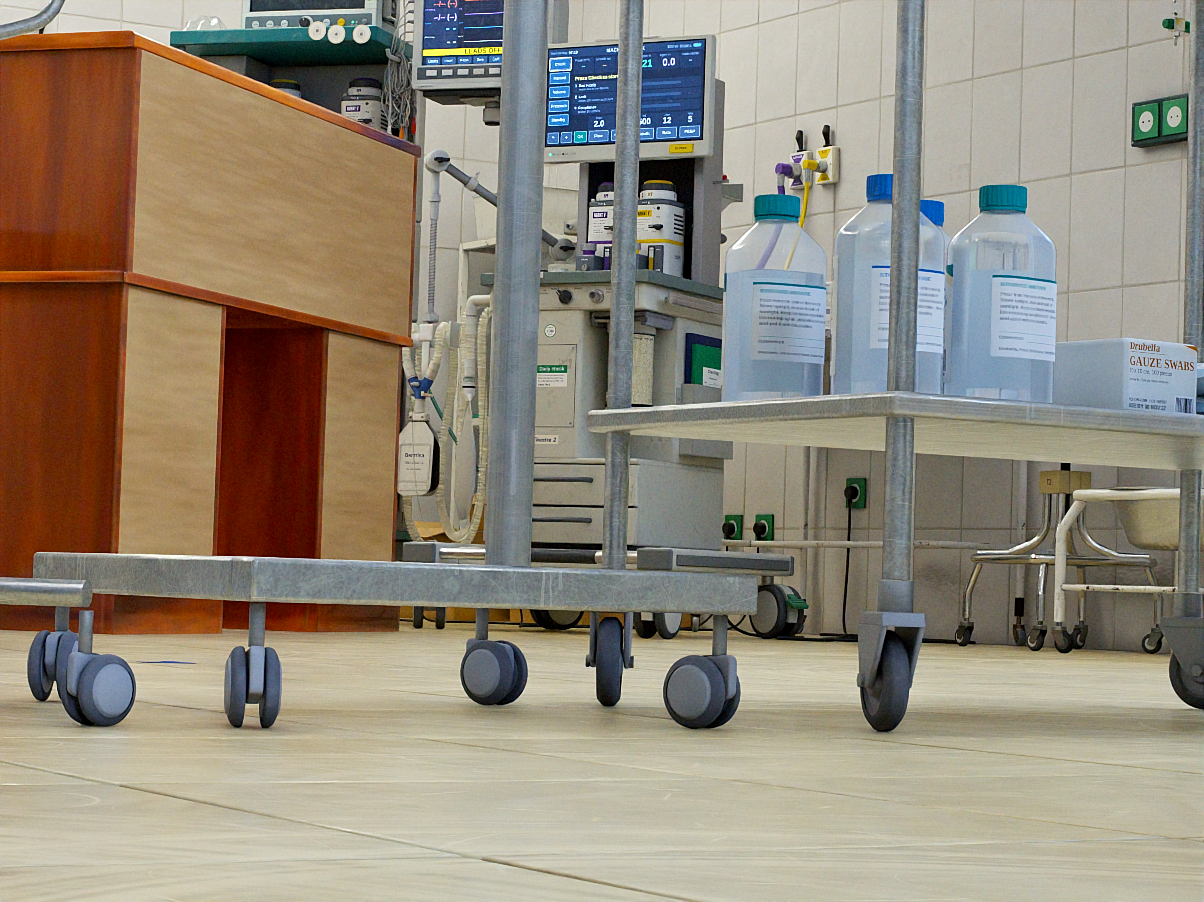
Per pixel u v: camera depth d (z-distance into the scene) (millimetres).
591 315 7043
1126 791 1855
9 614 5413
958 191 7724
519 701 2956
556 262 7516
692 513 7178
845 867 1282
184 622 5612
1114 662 5752
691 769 1944
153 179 5454
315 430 6236
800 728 2574
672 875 1222
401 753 2014
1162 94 7056
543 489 7021
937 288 2695
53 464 5412
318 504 6225
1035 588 7372
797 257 8343
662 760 2034
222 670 3598
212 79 5679
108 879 1132
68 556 2574
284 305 6010
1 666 3467
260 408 6282
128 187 5373
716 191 7358
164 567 2387
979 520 7578
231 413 6304
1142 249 7092
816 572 8187
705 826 1480
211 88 5676
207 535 5726
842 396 2589
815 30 8322
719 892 1160
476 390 9478
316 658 4273
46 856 1212
